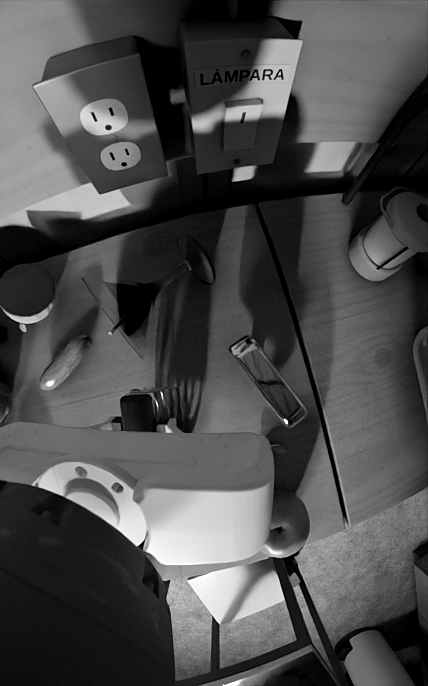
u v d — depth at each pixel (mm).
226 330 338
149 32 112
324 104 205
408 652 948
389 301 363
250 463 124
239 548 102
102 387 315
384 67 162
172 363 327
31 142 157
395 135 234
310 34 132
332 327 349
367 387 339
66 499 64
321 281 359
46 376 282
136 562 58
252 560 289
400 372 346
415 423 335
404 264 376
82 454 105
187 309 339
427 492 1156
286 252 362
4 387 268
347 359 343
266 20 113
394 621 998
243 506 101
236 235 362
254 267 355
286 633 970
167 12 102
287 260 360
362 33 130
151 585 56
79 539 50
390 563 1074
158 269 346
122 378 319
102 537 56
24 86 113
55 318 324
